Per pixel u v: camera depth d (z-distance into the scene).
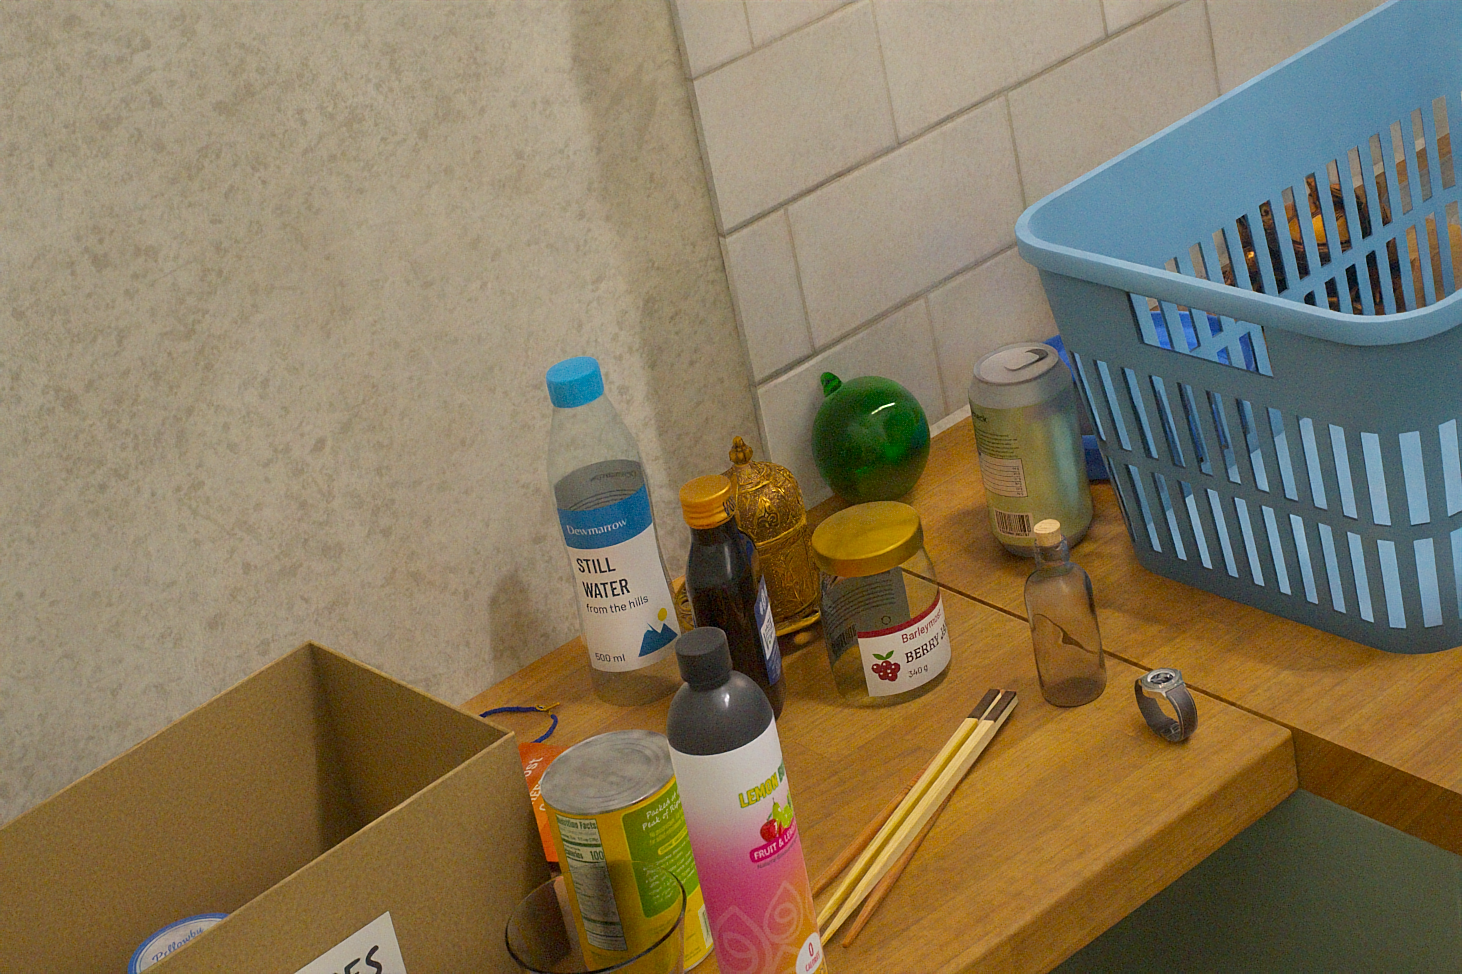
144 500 1.755
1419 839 1.631
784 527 1.881
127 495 1.748
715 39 1.932
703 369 1.989
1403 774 1.620
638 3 1.901
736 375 2.007
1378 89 2.018
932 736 1.759
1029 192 2.124
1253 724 1.693
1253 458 1.963
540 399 1.914
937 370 2.103
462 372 1.874
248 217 1.762
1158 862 1.633
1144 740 1.704
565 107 1.883
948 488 2.030
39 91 1.665
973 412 1.896
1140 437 1.814
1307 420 1.993
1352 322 1.606
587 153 1.900
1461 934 1.631
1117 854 1.613
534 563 1.936
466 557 1.903
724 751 1.449
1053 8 2.104
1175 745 1.693
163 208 1.727
